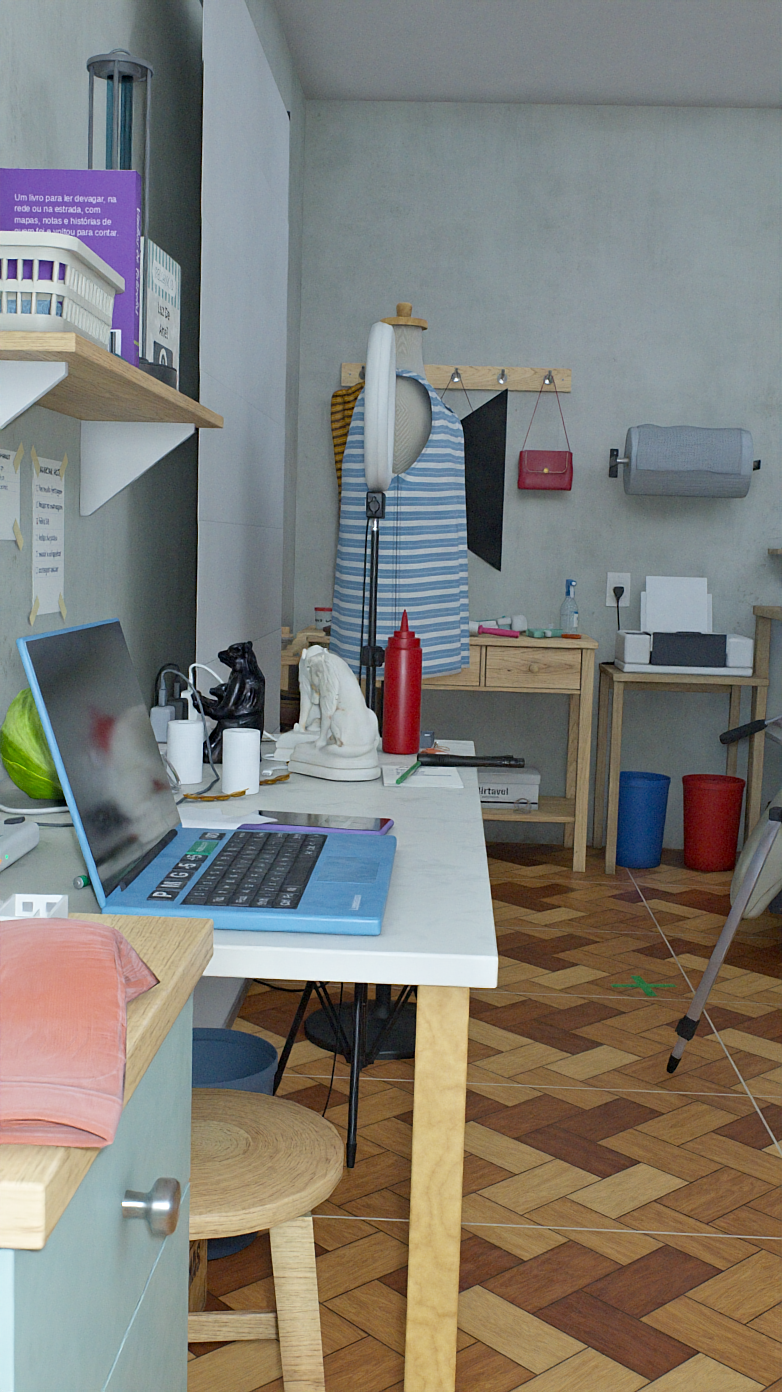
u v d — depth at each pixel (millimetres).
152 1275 912
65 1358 697
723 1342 1899
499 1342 1884
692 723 5028
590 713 4609
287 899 1140
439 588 2866
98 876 1107
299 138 4727
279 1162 1358
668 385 4914
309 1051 2943
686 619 4894
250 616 3039
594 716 5041
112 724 1269
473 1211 2255
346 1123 2583
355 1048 2431
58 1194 620
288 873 1234
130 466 2092
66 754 1113
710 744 5033
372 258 4914
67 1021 715
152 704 2677
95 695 1242
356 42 4297
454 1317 1106
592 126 4838
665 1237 2187
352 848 1345
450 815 1604
